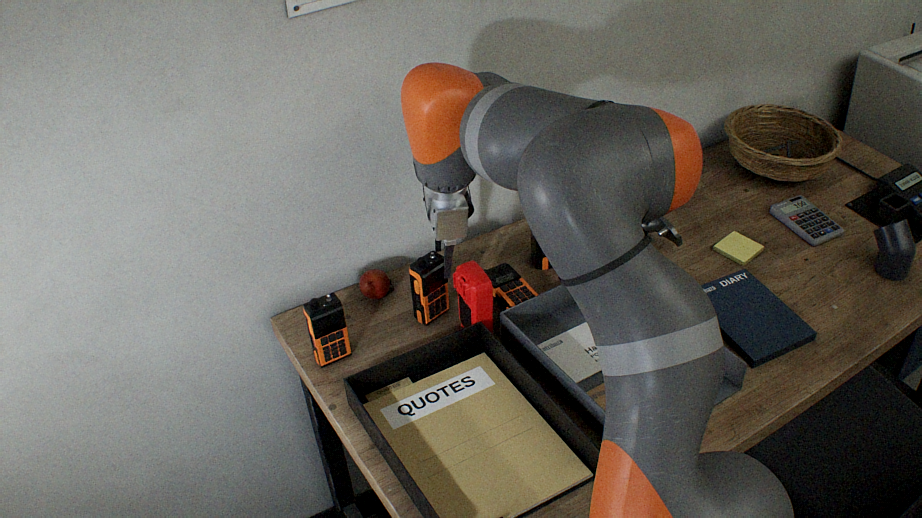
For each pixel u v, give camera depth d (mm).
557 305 1463
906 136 1952
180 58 1168
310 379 1365
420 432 1246
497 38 1459
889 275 1488
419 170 1241
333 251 1518
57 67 1070
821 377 1301
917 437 1506
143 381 1435
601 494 832
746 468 834
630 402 819
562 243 812
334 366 1388
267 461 1717
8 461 1355
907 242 1451
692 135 853
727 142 1941
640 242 805
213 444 1608
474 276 1355
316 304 1317
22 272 1198
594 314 835
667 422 797
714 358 814
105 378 1386
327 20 1266
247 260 1426
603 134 805
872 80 1987
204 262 1379
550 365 1297
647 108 859
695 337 805
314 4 1232
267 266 1456
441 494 1149
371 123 1415
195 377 1496
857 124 2088
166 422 1513
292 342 1440
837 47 2045
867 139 2075
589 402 1227
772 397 1275
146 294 1347
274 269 1467
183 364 1466
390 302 1517
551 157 800
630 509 794
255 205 1376
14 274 1191
